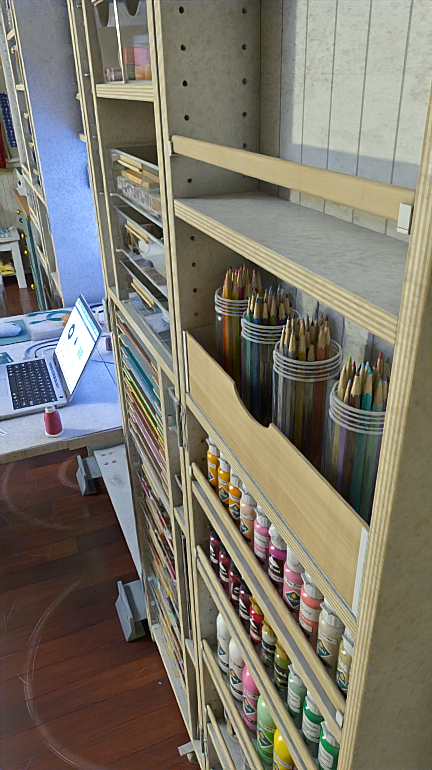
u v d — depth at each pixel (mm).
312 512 467
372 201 309
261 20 581
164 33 555
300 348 498
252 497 648
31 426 1360
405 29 401
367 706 451
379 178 460
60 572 1941
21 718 1499
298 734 625
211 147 503
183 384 747
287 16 536
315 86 517
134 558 1849
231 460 628
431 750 542
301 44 524
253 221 522
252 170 436
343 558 432
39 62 1711
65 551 2027
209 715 1072
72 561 1984
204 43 573
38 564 1976
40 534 2107
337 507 425
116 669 1616
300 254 422
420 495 354
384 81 432
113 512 2203
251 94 613
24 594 1862
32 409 1406
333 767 579
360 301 338
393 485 343
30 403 1430
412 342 299
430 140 259
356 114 471
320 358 498
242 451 597
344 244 444
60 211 1922
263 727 780
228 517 701
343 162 501
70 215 1940
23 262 4956
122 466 2291
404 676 453
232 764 988
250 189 660
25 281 4627
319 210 553
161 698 1537
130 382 1177
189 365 717
